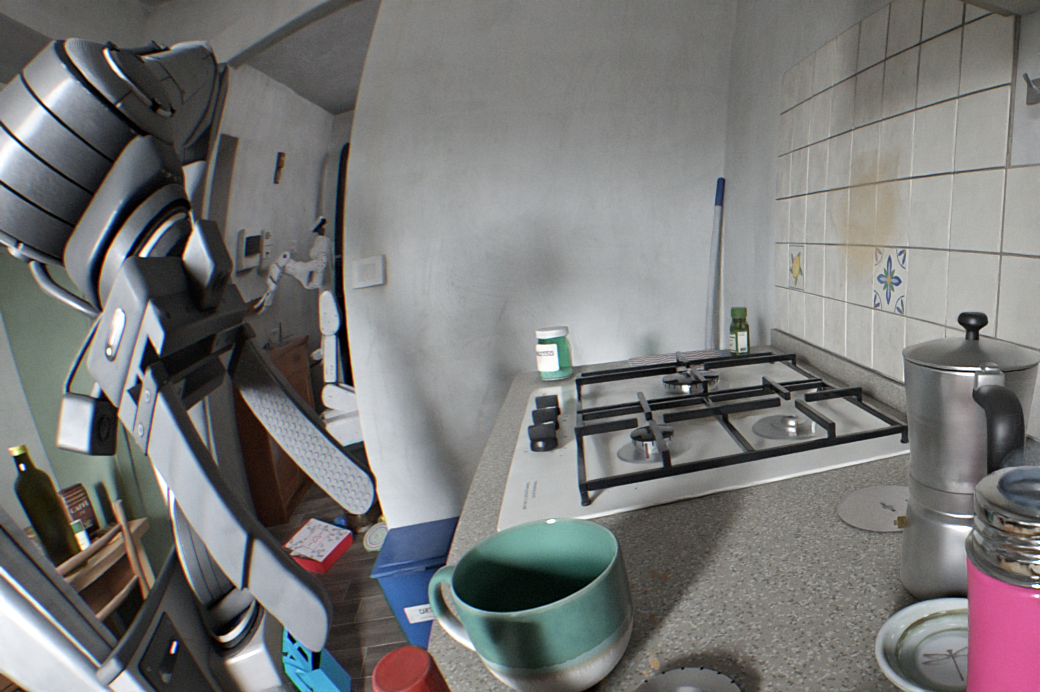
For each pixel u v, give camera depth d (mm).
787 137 1108
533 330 1303
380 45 675
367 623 1031
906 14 718
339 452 143
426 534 1062
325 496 1563
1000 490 212
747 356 1042
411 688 118
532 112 1128
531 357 1316
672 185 1478
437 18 796
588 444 604
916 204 754
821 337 1059
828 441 630
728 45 1444
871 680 316
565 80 1164
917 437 376
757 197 1328
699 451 622
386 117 795
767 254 1293
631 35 1244
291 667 468
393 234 926
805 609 376
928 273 752
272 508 1094
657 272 1521
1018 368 355
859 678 316
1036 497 247
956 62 648
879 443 697
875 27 787
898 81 753
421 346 1067
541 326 1318
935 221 724
